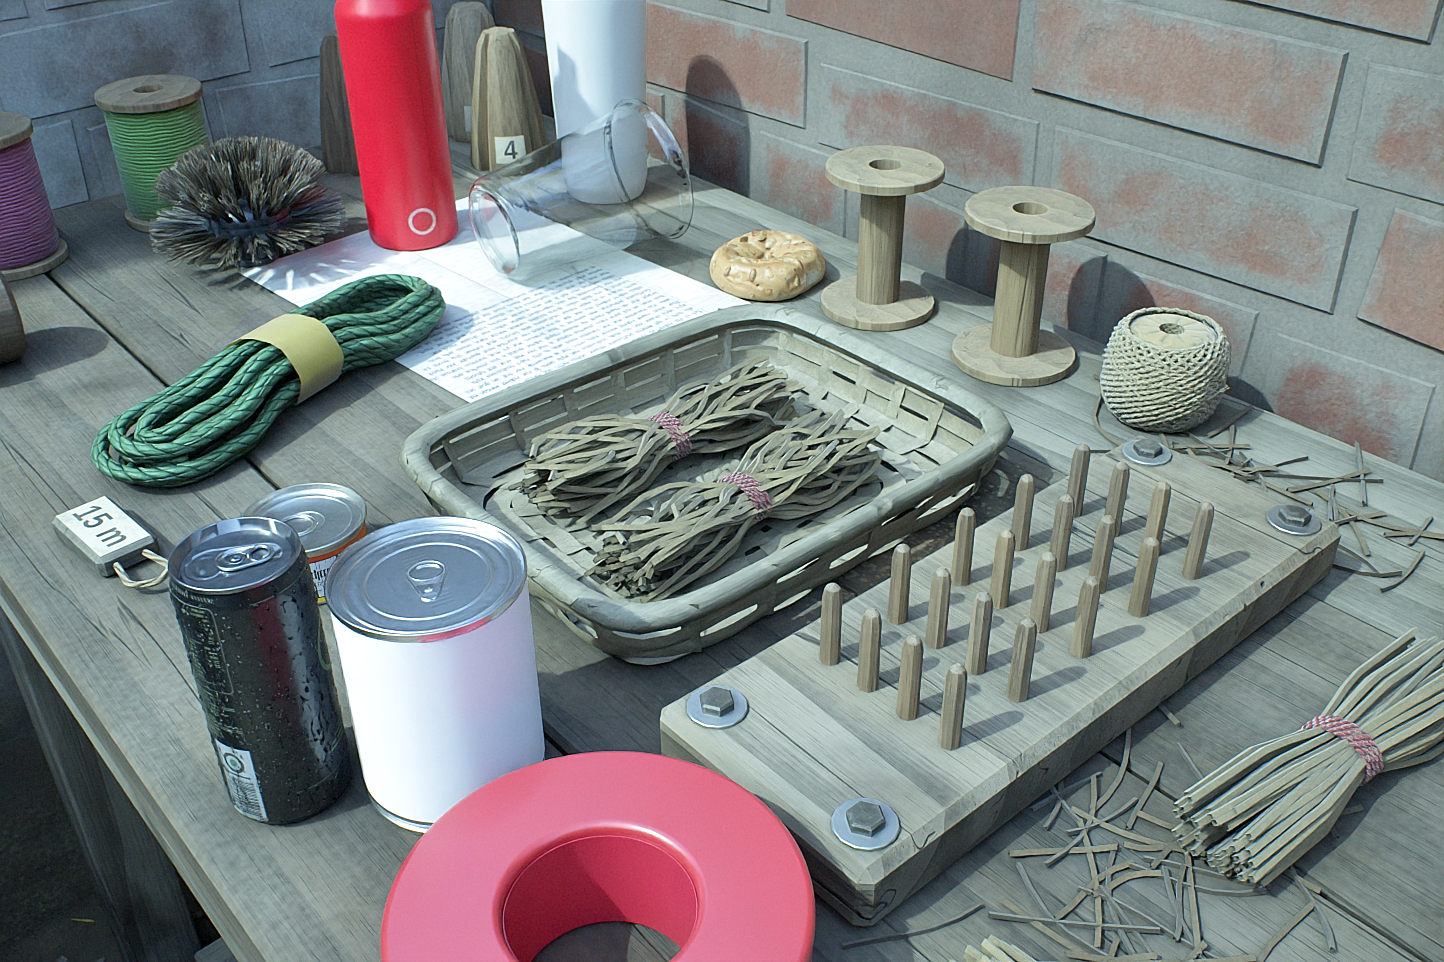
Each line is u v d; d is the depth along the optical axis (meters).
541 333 0.975
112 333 0.991
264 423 0.839
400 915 0.473
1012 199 0.894
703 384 0.840
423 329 0.944
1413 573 0.728
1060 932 0.532
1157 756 0.613
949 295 1.027
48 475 0.820
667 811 0.513
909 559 0.620
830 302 1.001
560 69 1.126
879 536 0.723
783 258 1.018
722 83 1.208
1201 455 0.831
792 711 0.589
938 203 1.063
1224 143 0.861
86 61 1.207
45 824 1.494
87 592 0.721
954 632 0.633
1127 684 0.606
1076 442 0.845
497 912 0.475
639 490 0.780
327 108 1.231
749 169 1.226
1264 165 0.845
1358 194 0.806
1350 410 0.858
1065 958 0.522
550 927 0.523
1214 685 0.653
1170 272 0.926
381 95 1.030
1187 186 0.888
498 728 0.556
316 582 0.702
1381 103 0.775
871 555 0.743
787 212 1.204
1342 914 0.538
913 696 0.576
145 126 1.094
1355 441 0.835
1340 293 0.837
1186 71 0.859
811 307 1.011
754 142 1.207
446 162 1.088
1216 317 0.909
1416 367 0.817
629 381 0.872
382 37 1.007
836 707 0.591
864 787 0.550
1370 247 0.812
